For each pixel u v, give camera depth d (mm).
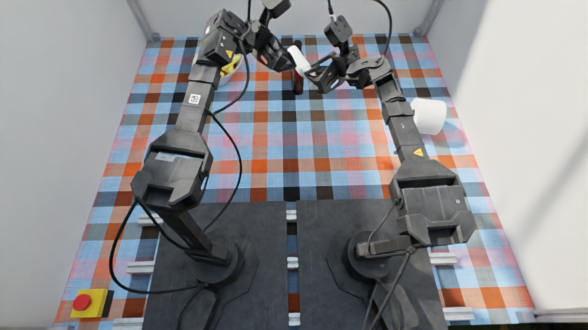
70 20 842
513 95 829
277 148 1026
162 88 1168
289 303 780
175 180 427
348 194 938
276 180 963
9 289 640
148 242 861
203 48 507
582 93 636
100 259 836
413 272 785
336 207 877
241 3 1195
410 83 1183
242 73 1210
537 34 745
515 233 834
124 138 1046
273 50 614
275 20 1266
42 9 746
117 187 950
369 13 1250
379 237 749
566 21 668
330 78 633
